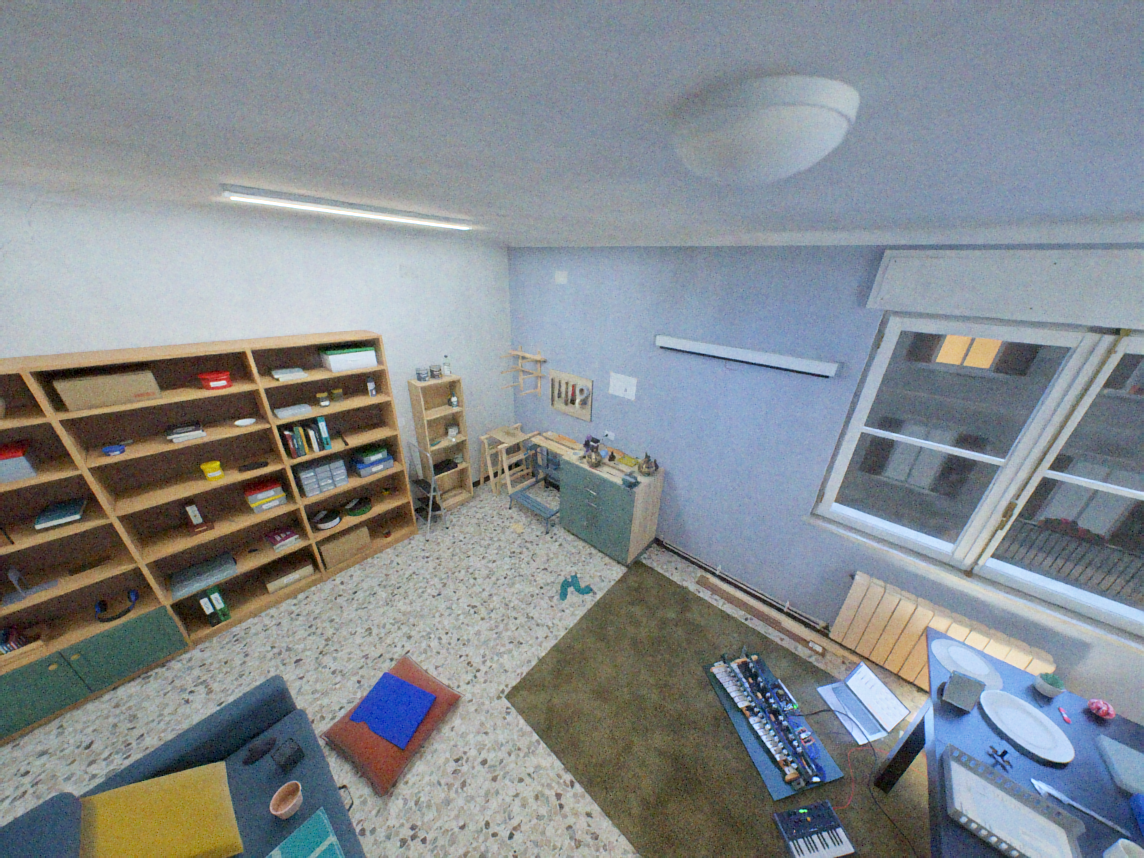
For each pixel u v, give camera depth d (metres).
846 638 2.553
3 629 1.977
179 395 2.111
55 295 1.870
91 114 0.790
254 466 2.491
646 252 2.828
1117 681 1.854
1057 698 1.692
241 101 0.680
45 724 2.065
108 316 2.012
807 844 1.711
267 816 1.458
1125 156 0.756
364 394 3.041
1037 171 0.873
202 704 2.183
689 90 0.559
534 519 3.904
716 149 0.603
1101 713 1.610
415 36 0.458
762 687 2.310
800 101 0.518
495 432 4.197
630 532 3.096
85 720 2.089
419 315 3.314
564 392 3.842
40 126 0.890
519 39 0.454
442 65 0.522
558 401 3.943
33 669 1.950
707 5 0.383
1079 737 1.550
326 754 1.986
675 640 2.674
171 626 2.335
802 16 0.393
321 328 2.773
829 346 2.232
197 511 2.378
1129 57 0.441
